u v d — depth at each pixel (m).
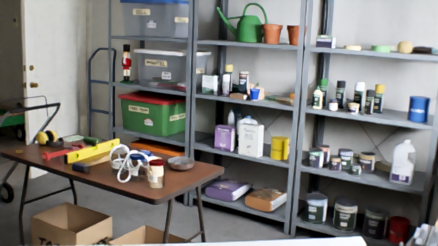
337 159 3.120
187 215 3.666
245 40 3.432
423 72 3.116
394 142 3.302
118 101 4.745
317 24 3.480
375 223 3.031
